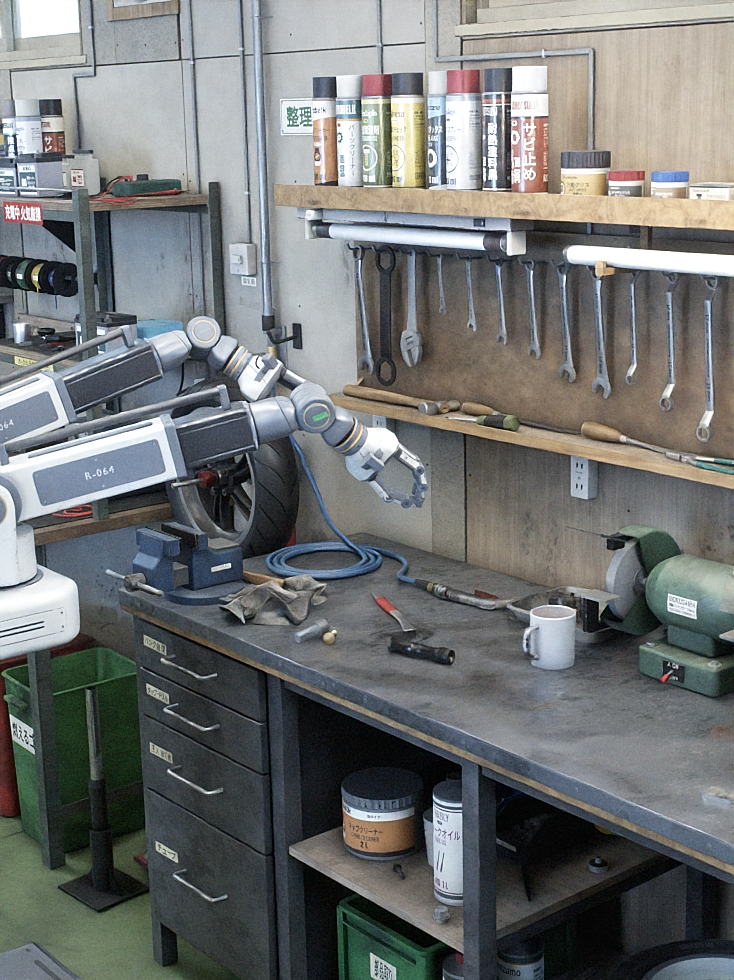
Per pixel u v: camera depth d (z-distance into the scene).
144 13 3.972
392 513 3.542
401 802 2.870
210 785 3.100
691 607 2.590
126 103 4.120
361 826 2.883
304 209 3.298
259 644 2.880
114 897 3.711
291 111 3.579
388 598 3.133
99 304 4.329
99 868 3.727
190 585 3.133
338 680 2.690
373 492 3.583
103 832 3.709
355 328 3.536
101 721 3.940
